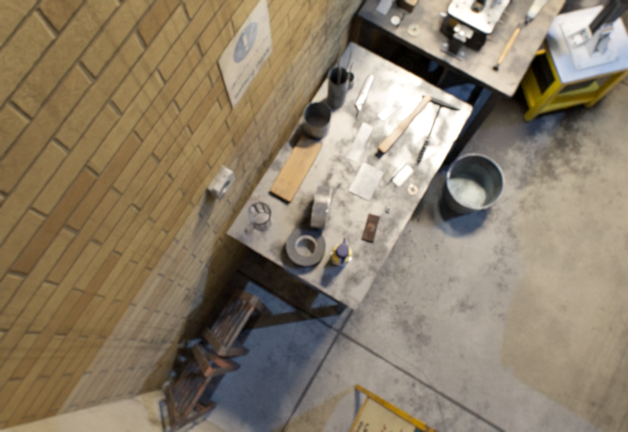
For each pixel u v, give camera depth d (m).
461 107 2.179
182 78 1.192
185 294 2.165
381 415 2.336
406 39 2.155
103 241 1.262
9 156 0.825
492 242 2.873
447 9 2.187
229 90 1.461
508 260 2.853
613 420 2.681
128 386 2.120
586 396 2.705
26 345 1.191
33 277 1.069
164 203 1.474
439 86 2.783
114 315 1.578
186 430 2.251
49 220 1.014
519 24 2.154
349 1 2.075
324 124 2.153
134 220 1.356
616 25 2.636
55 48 0.793
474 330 2.771
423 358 2.738
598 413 2.688
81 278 1.260
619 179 2.958
